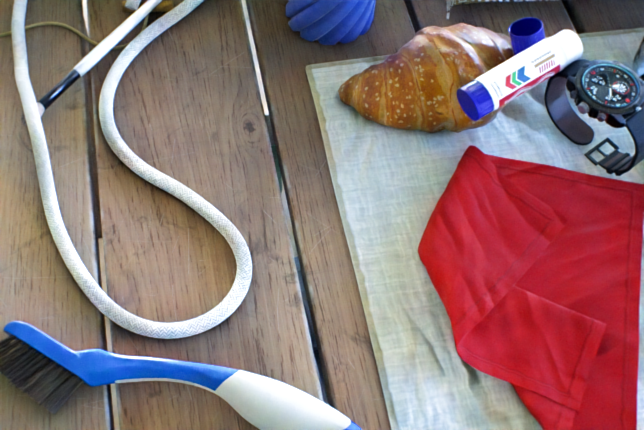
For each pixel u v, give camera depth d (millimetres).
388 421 602
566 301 648
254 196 693
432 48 706
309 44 775
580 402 603
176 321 637
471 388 614
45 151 691
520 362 613
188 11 784
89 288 638
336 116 733
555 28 792
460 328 612
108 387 619
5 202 686
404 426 599
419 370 620
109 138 708
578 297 649
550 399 600
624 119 668
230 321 638
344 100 727
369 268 661
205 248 668
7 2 797
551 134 728
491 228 674
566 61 688
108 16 789
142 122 728
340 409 605
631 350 627
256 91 747
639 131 665
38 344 607
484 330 624
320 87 749
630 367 621
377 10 798
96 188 1457
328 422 574
